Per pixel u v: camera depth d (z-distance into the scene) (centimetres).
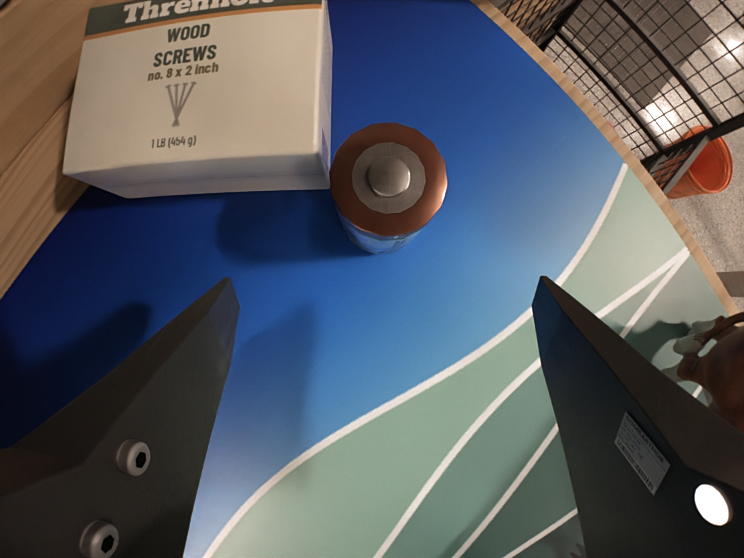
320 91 12.6
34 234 16.6
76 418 5.6
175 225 16.7
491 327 17.0
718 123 68.0
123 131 11.9
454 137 17.1
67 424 5.5
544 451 17.1
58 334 16.5
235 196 16.8
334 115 17.0
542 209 17.2
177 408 7.4
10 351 16.4
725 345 12.4
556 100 17.3
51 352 16.4
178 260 16.7
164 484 6.9
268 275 16.8
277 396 16.8
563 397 8.3
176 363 7.3
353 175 11.0
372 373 16.9
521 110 17.2
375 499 16.8
